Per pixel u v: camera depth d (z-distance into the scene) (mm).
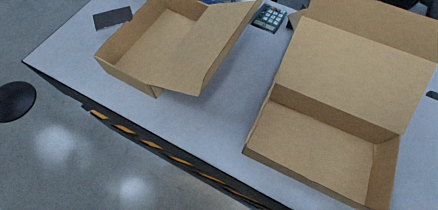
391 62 375
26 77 1709
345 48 388
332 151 421
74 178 1405
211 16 456
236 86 478
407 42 360
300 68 401
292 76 403
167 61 419
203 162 411
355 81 385
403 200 388
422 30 340
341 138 432
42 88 1672
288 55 405
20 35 1881
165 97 463
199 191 1389
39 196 1356
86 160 1454
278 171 400
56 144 1494
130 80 435
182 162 649
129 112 447
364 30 375
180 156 507
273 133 433
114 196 1366
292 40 405
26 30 1905
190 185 1403
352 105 385
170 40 525
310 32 399
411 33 349
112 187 1388
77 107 1612
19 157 1452
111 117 535
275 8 994
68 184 1389
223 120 444
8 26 1920
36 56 500
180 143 422
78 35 528
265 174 402
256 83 483
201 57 383
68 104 1621
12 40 1857
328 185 394
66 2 2057
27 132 1525
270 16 973
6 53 1799
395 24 350
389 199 331
